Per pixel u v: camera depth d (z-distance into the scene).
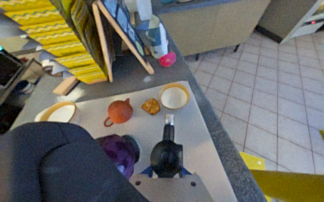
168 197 0.092
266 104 1.366
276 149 1.076
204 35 1.484
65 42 0.356
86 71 0.456
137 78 0.534
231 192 0.273
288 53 1.921
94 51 0.427
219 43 1.671
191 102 0.430
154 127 0.379
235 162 0.314
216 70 1.764
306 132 1.153
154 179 0.121
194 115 0.398
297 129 1.175
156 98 0.450
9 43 2.137
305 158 1.021
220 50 2.074
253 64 1.802
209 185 0.282
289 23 1.889
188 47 1.570
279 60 1.827
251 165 1.001
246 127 1.214
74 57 0.393
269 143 1.110
